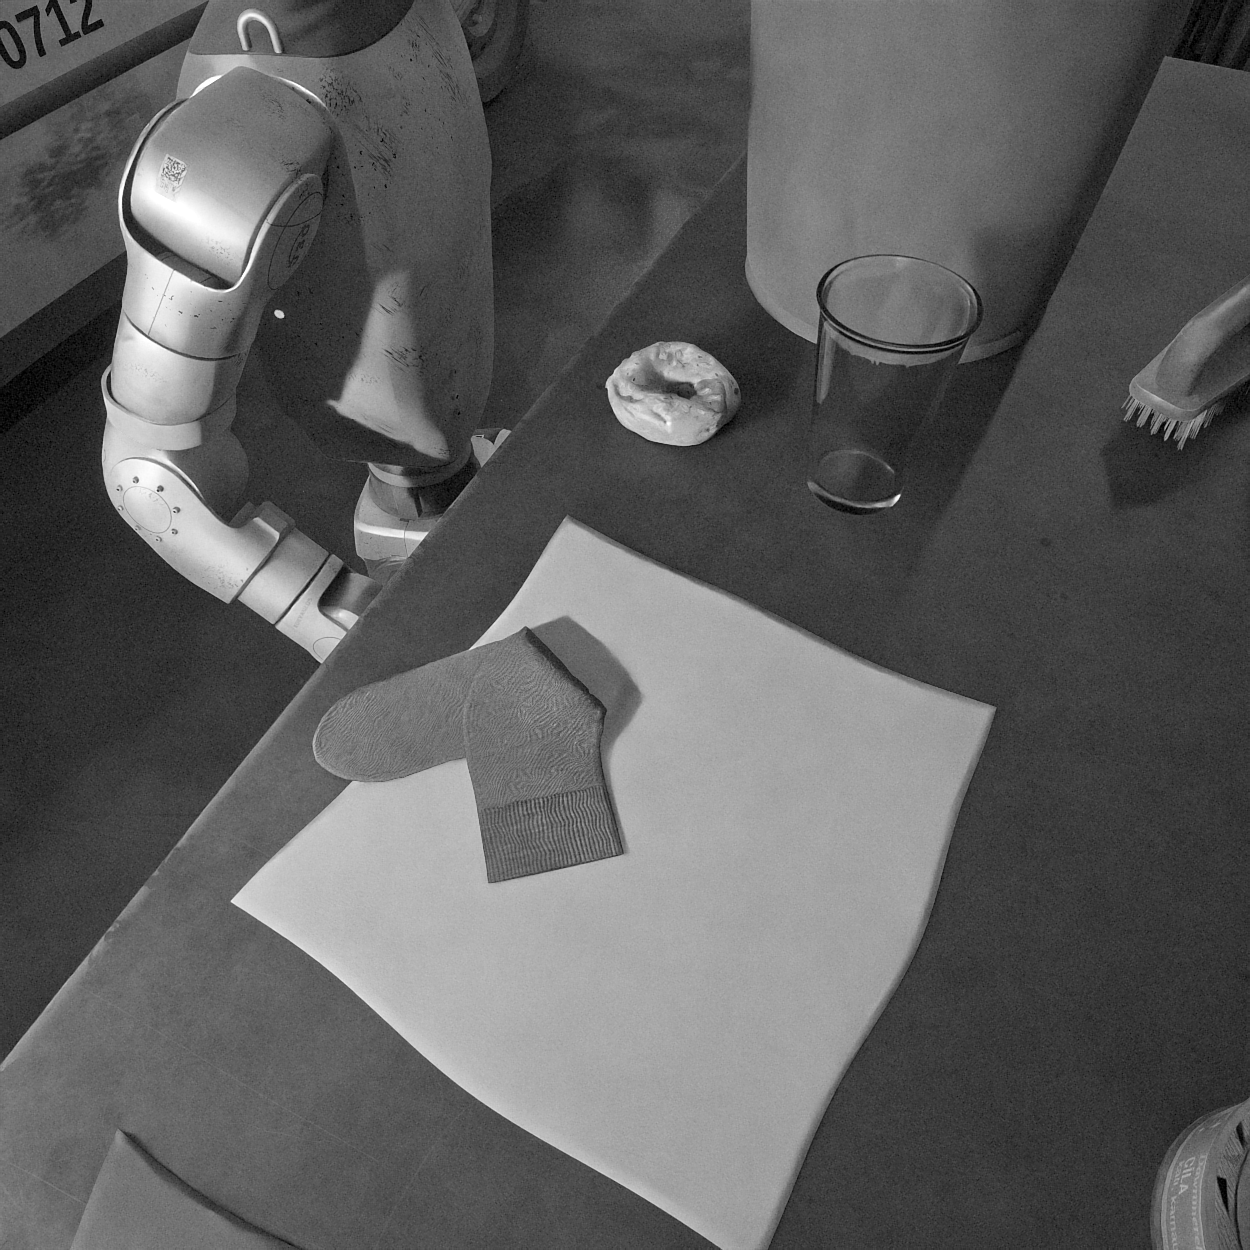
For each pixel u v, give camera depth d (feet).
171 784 4.848
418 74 1.677
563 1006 1.362
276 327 1.860
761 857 1.503
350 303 1.785
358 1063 1.318
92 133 5.646
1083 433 2.134
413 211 1.701
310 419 2.075
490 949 1.415
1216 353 2.122
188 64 1.552
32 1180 1.223
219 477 1.843
